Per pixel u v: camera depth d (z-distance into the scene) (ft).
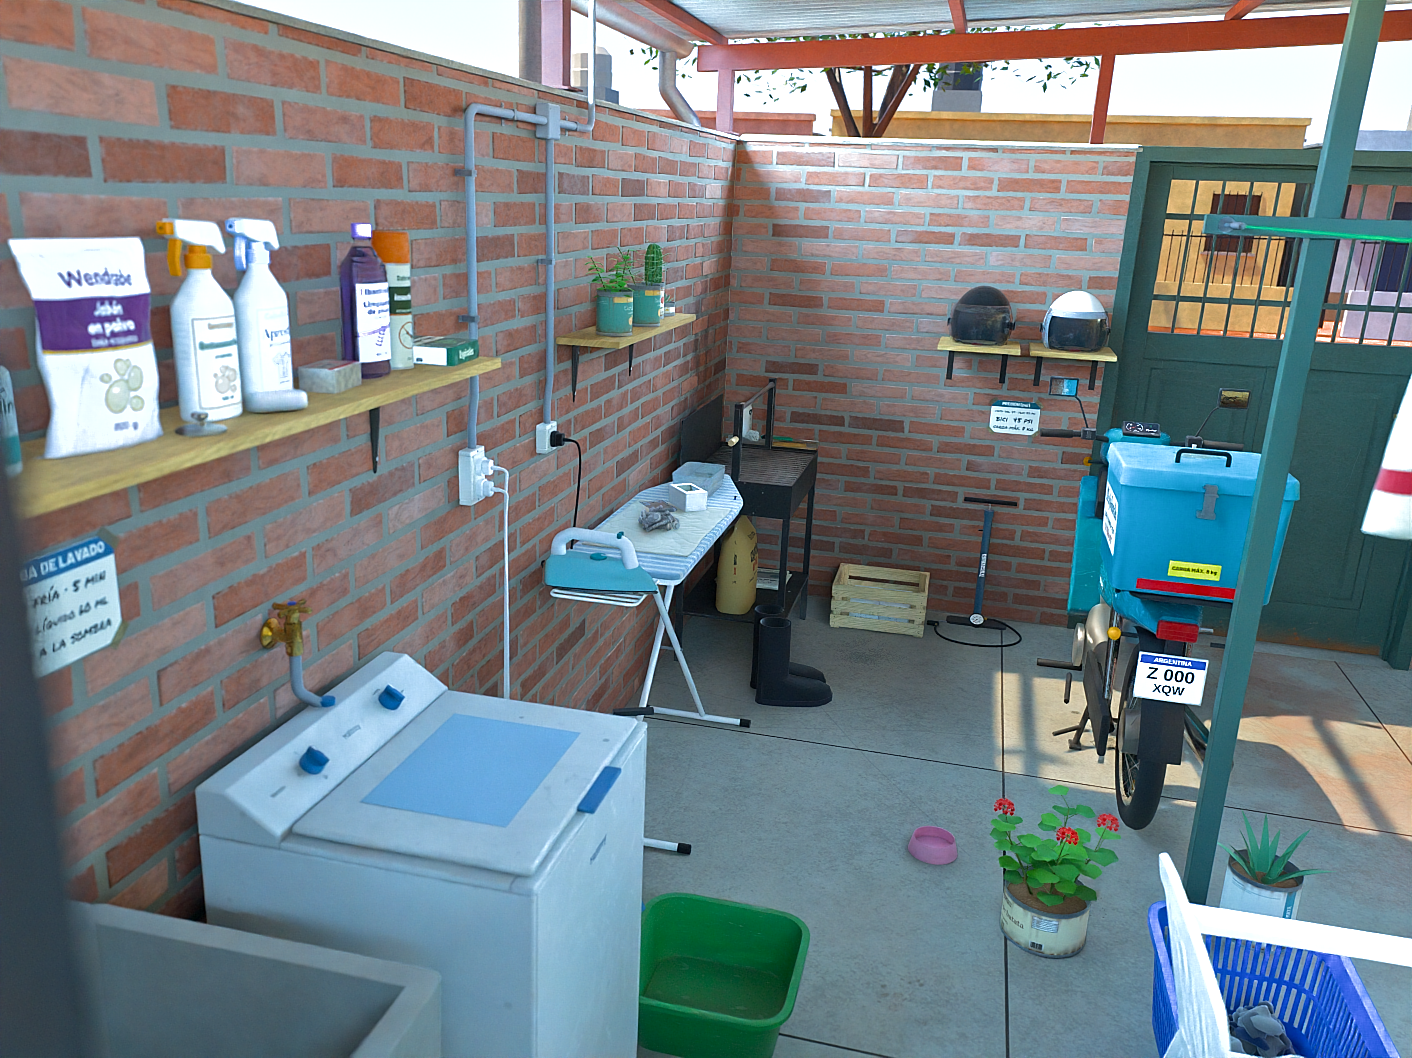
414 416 7.526
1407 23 13.655
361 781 5.863
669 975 8.779
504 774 5.983
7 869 0.557
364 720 6.348
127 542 5.069
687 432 14.031
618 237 11.213
